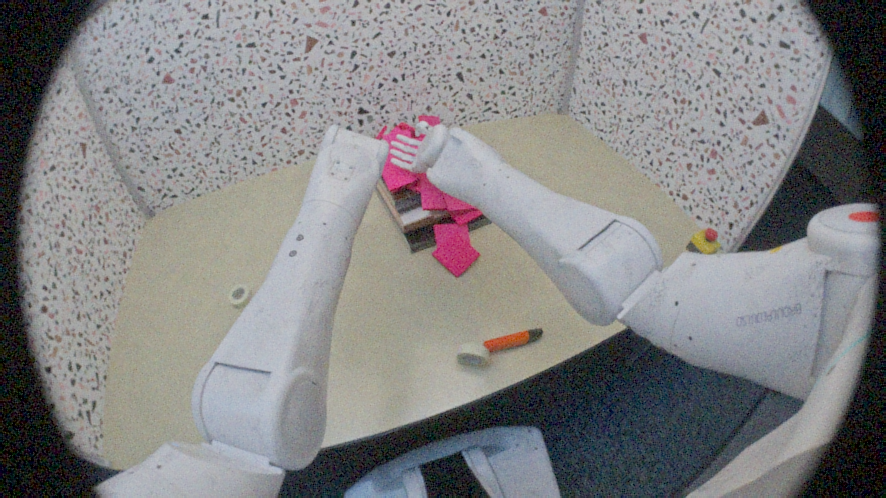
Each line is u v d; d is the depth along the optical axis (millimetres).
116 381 479
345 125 1004
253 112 844
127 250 721
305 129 957
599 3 866
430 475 634
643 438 1022
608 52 933
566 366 1265
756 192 599
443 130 547
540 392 1196
